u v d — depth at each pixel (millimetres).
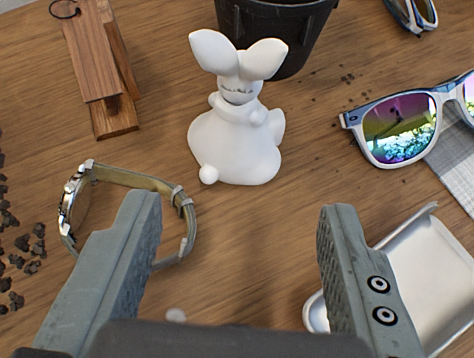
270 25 241
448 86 262
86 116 287
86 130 282
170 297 238
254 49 175
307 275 246
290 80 305
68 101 292
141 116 288
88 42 221
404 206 266
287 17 230
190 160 275
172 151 278
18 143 277
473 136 288
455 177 273
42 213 257
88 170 247
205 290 241
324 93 301
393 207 266
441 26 337
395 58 318
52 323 85
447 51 325
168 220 258
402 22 315
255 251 251
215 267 247
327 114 294
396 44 325
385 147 269
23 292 236
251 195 266
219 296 240
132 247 111
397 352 84
